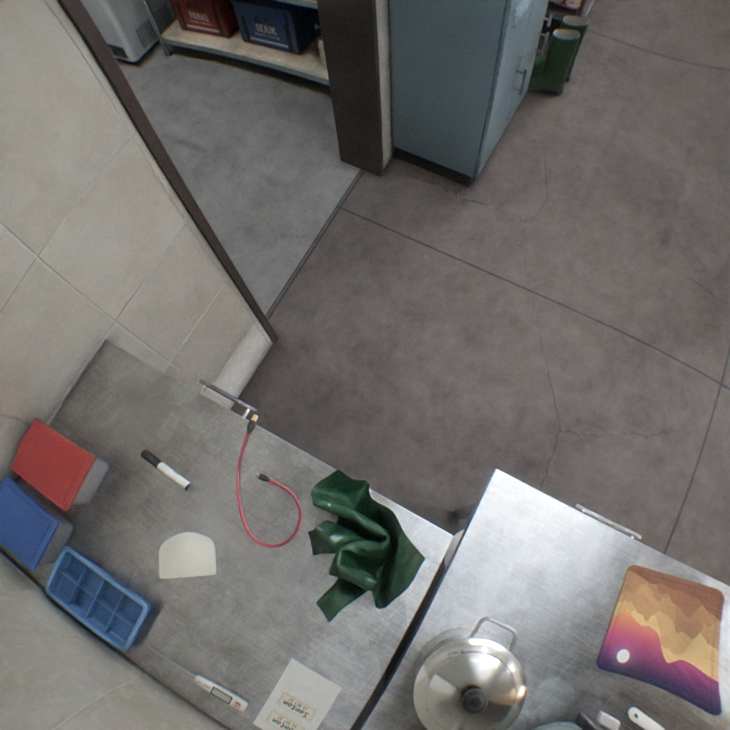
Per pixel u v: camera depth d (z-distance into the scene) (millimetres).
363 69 1716
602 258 2048
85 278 987
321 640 902
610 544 948
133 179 980
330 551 888
